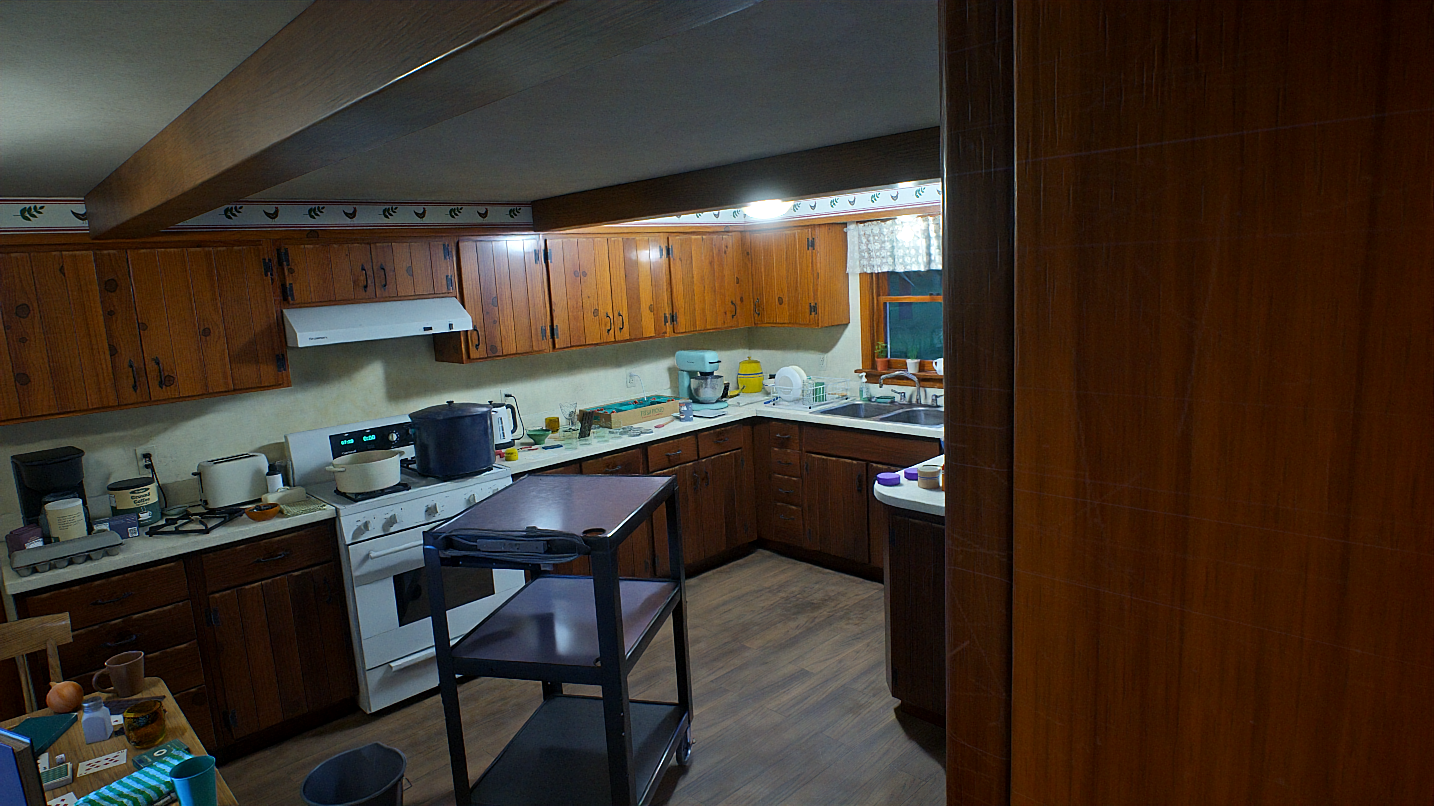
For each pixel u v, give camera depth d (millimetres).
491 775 2576
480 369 4248
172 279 2987
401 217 3556
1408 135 100
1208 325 120
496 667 2316
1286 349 113
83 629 2638
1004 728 161
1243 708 124
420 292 3657
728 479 4723
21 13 1013
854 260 4902
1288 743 120
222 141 1436
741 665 3606
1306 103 107
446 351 3963
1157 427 127
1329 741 116
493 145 2276
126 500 2985
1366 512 109
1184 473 125
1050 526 142
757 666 3589
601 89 1664
